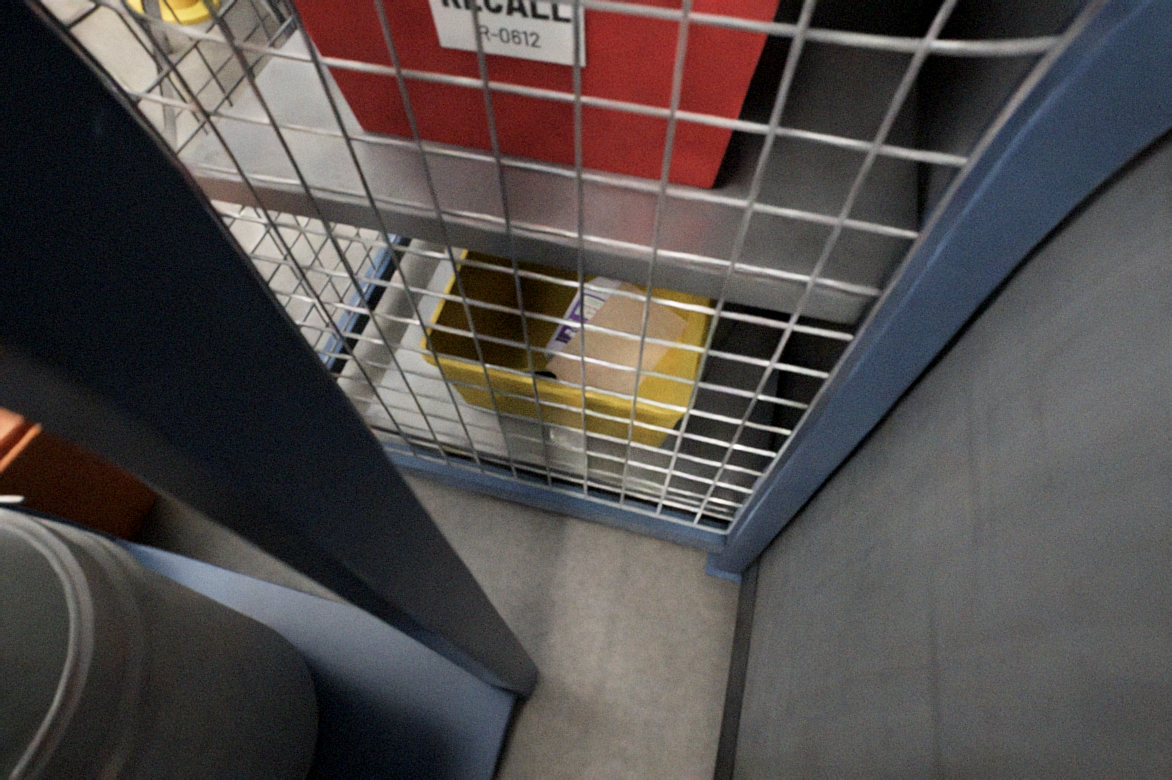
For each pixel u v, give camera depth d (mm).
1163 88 237
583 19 368
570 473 832
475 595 379
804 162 480
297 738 602
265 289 132
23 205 85
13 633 573
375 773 637
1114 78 234
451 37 400
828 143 301
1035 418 271
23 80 85
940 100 493
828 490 561
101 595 377
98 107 91
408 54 424
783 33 263
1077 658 223
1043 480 256
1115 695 211
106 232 94
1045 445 260
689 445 847
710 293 448
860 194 463
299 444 157
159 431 113
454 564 318
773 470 599
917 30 563
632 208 458
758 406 876
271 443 145
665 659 827
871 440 477
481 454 857
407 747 648
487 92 323
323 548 182
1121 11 227
